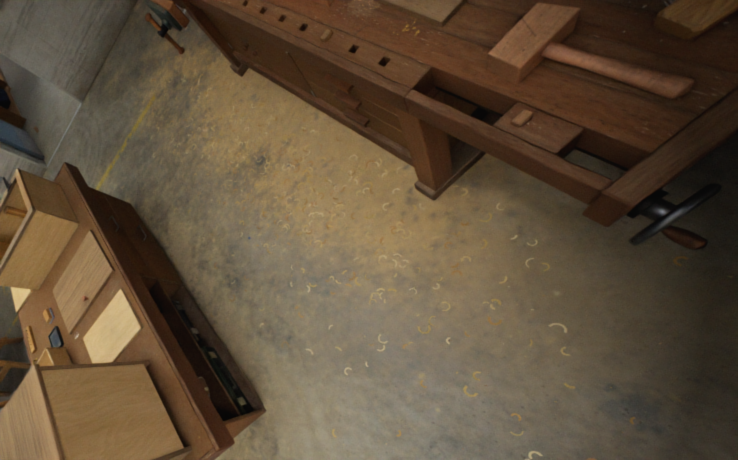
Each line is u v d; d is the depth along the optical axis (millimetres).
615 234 1168
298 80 1737
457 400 1367
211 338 2064
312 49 1056
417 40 863
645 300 1105
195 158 2551
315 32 1059
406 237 1572
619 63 602
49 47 3366
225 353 1983
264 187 2114
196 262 2381
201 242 2381
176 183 2643
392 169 1658
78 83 3721
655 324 1085
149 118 3003
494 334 1327
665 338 1069
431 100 822
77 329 1937
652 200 633
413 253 1545
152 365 1508
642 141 598
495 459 1271
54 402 1077
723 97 553
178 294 2297
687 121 570
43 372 1133
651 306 1096
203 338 2103
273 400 1862
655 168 584
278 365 1875
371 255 1658
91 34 3464
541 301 1258
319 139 1930
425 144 1120
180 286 2281
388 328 1562
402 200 1608
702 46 573
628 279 1135
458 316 1407
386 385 1532
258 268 2053
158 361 1488
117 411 1207
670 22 583
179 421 1361
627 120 614
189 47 2801
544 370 1226
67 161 3885
